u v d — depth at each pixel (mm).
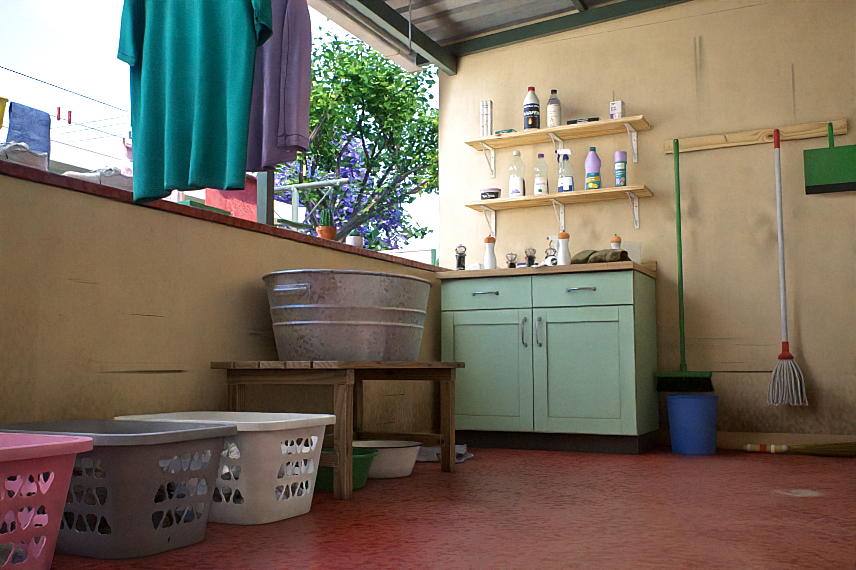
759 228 4219
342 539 2018
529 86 4833
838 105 4104
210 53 2280
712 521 2240
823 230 4089
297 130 2351
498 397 4215
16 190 2239
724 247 4286
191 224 2836
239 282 3048
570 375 4061
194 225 2849
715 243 4307
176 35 2333
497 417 4201
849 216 4043
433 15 4791
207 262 2899
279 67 2412
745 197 4261
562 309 4097
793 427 4077
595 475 3190
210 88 2273
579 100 4693
